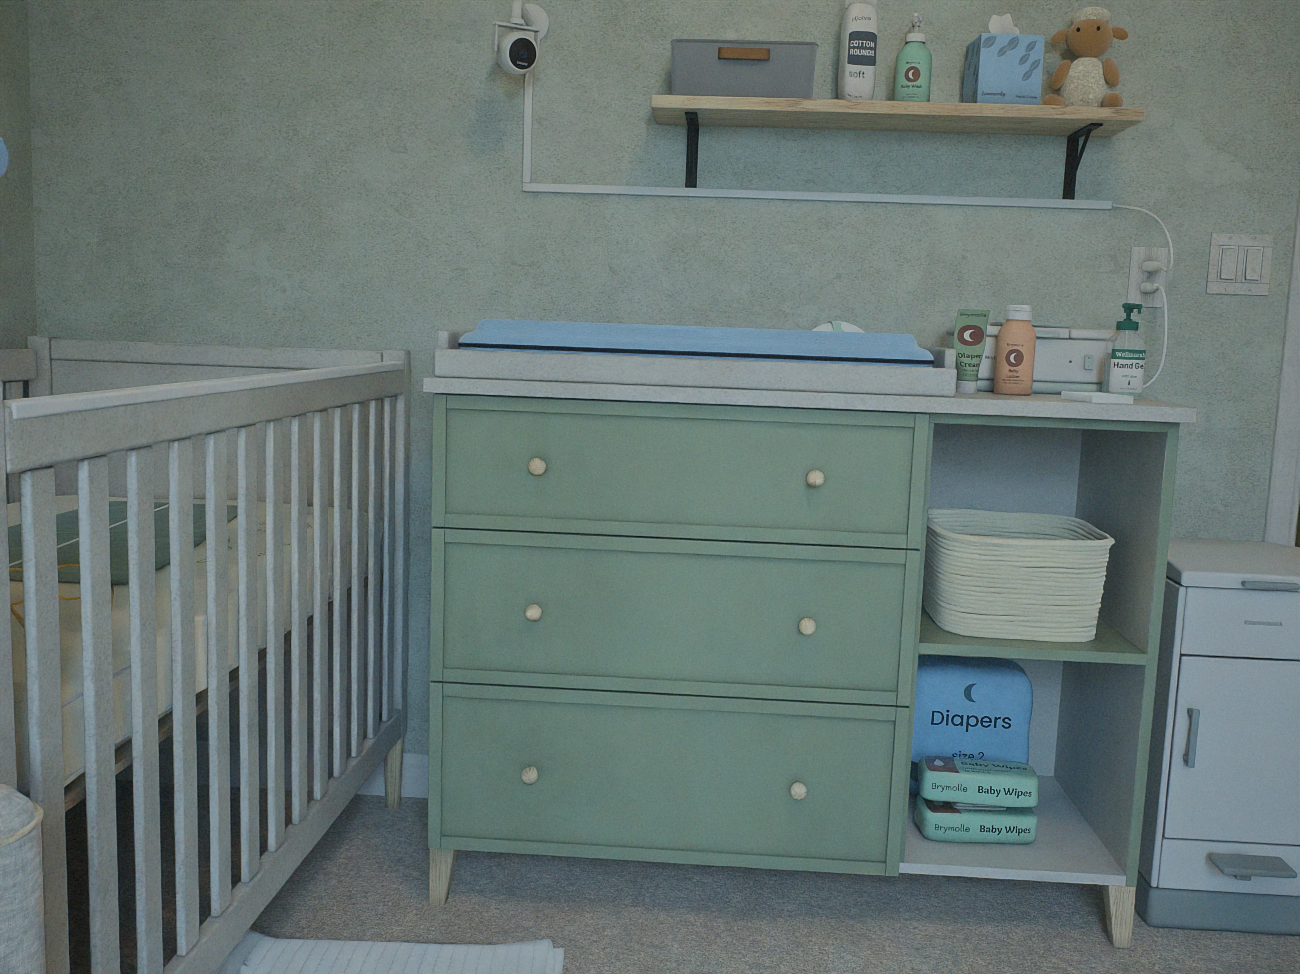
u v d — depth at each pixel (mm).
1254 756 2054
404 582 2443
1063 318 2374
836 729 2000
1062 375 2142
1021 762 2181
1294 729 2044
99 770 1259
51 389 2429
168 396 1363
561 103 2379
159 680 1435
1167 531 1938
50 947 1178
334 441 2007
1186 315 2359
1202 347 2365
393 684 2459
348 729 2484
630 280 2415
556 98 2378
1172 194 2332
